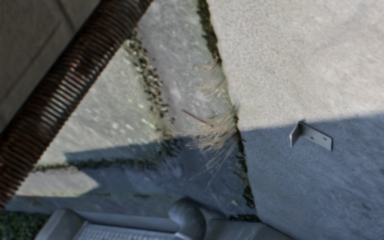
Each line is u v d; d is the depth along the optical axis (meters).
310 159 2.569
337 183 2.642
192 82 2.496
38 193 6.196
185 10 2.069
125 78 2.769
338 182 2.629
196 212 3.815
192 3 2.015
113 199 4.872
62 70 1.010
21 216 7.681
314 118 2.263
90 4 0.954
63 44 0.942
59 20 0.911
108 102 3.124
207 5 1.979
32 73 0.913
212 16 2.020
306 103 2.199
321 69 1.975
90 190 4.988
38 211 7.154
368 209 2.717
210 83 2.428
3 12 0.814
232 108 2.497
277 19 1.862
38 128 0.998
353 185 2.584
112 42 1.041
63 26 0.925
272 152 2.690
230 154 2.948
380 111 2.018
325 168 2.574
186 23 2.134
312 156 2.536
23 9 0.842
